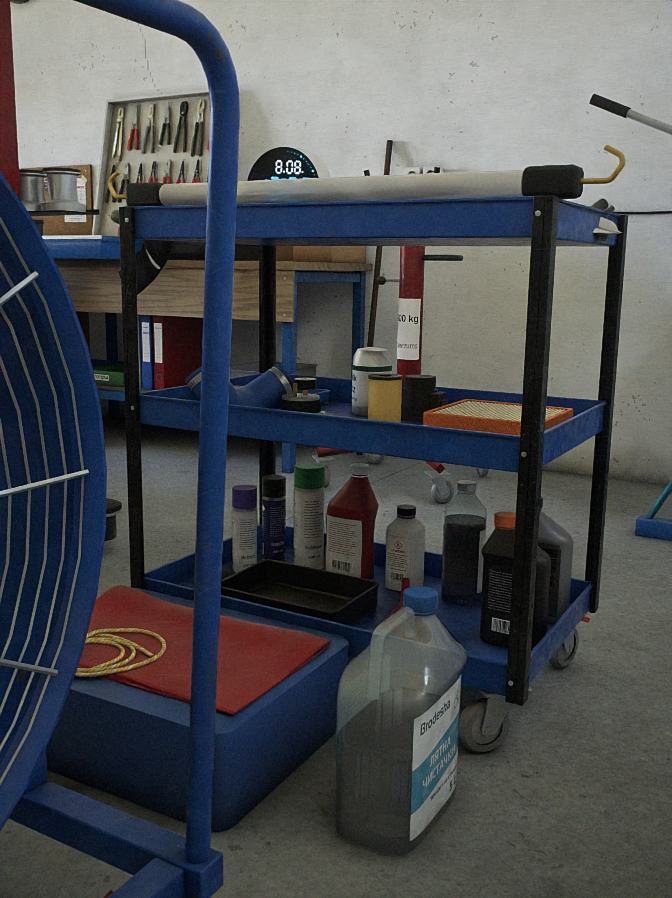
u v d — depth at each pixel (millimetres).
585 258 3277
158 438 3985
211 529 844
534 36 3239
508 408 1594
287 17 3721
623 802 1302
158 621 1516
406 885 1120
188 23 697
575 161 3239
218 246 785
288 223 1420
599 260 3253
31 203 2830
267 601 1613
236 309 3329
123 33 4155
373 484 3199
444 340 3605
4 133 2712
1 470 926
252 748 1232
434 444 1355
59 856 1164
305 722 1367
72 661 877
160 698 1257
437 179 1315
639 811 1281
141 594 1607
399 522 1781
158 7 665
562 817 1264
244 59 3856
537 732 1496
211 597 861
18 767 839
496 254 3441
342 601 1727
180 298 3452
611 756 1426
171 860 932
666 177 3096
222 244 785
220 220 780
